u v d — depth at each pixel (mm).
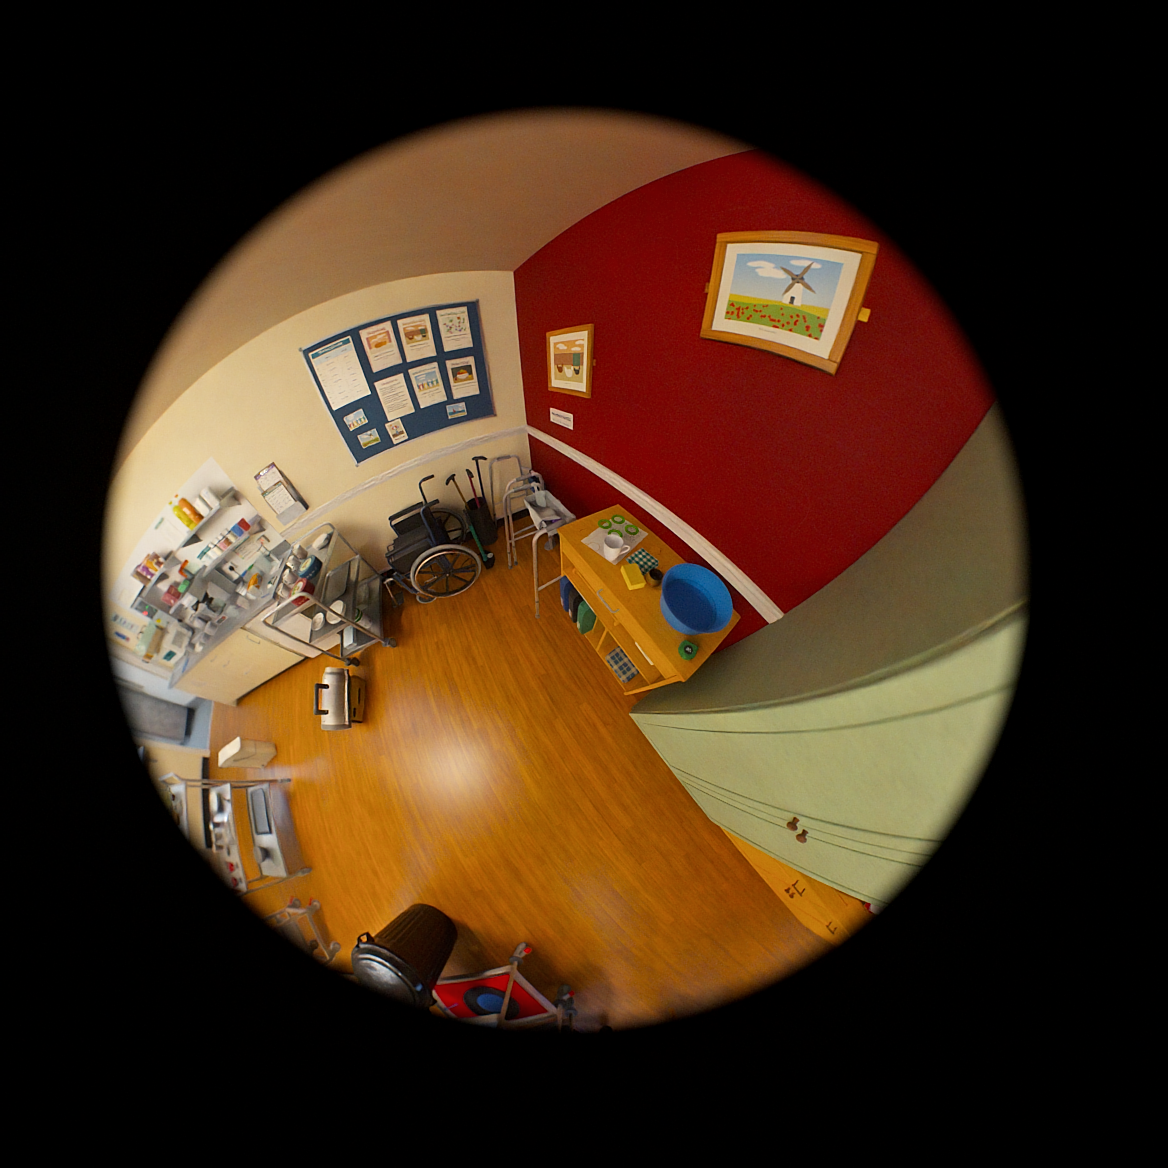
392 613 1686
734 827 461
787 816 210
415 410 1126
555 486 1812
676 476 769
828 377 189
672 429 671
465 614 1717
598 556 939
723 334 318
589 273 447
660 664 742
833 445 260
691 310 339
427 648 1510
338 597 1183
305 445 762
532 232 323
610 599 898
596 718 1244
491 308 848
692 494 743
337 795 643
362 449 1066
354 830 515
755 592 630
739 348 321
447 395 1181
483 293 740
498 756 1072
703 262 202
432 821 728
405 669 1384
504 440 1723
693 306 325
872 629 147
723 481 603
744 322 258
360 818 594
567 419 1189
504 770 1017
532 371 1209
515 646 1561
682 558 941
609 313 540
